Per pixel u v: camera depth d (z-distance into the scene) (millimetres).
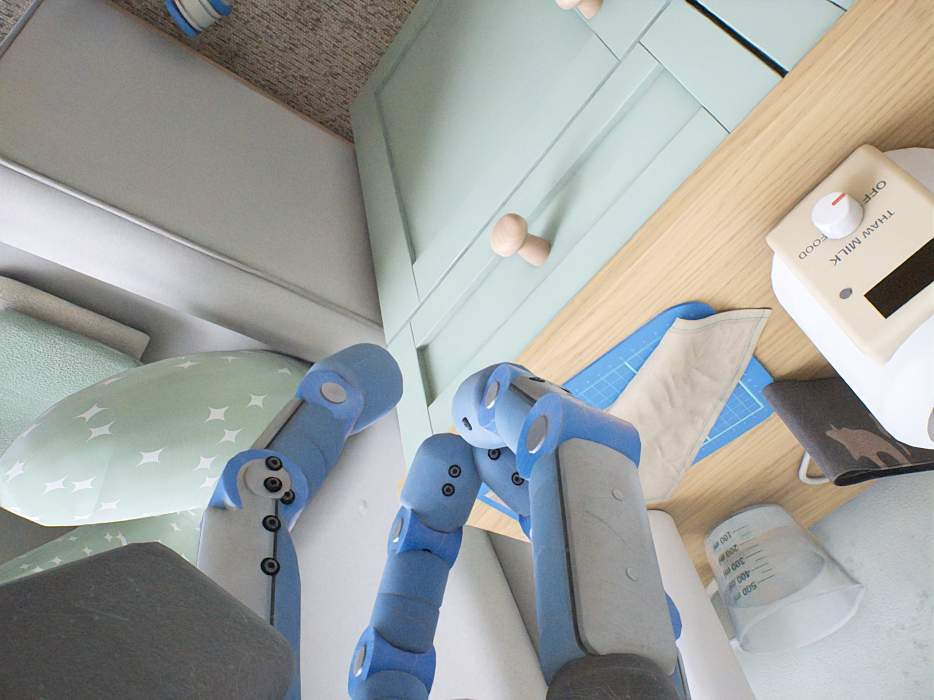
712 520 693
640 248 457
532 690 704
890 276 373
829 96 401
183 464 640
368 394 177
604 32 593
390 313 733
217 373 668
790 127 409
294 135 946
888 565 688
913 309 359
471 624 745
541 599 110
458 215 689
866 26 378
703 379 532
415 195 807
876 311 373
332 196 894
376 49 1157
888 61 393
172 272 672
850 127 417
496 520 621
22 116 619
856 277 389
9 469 594
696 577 615
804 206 432
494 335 567
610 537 111
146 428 610
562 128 595
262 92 1154
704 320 487
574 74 609
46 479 589
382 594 188
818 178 438
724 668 550
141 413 611
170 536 875
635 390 517
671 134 493
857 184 408
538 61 685
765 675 744
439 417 589
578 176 565
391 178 862
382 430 917
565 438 127
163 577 54
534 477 128
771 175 430
